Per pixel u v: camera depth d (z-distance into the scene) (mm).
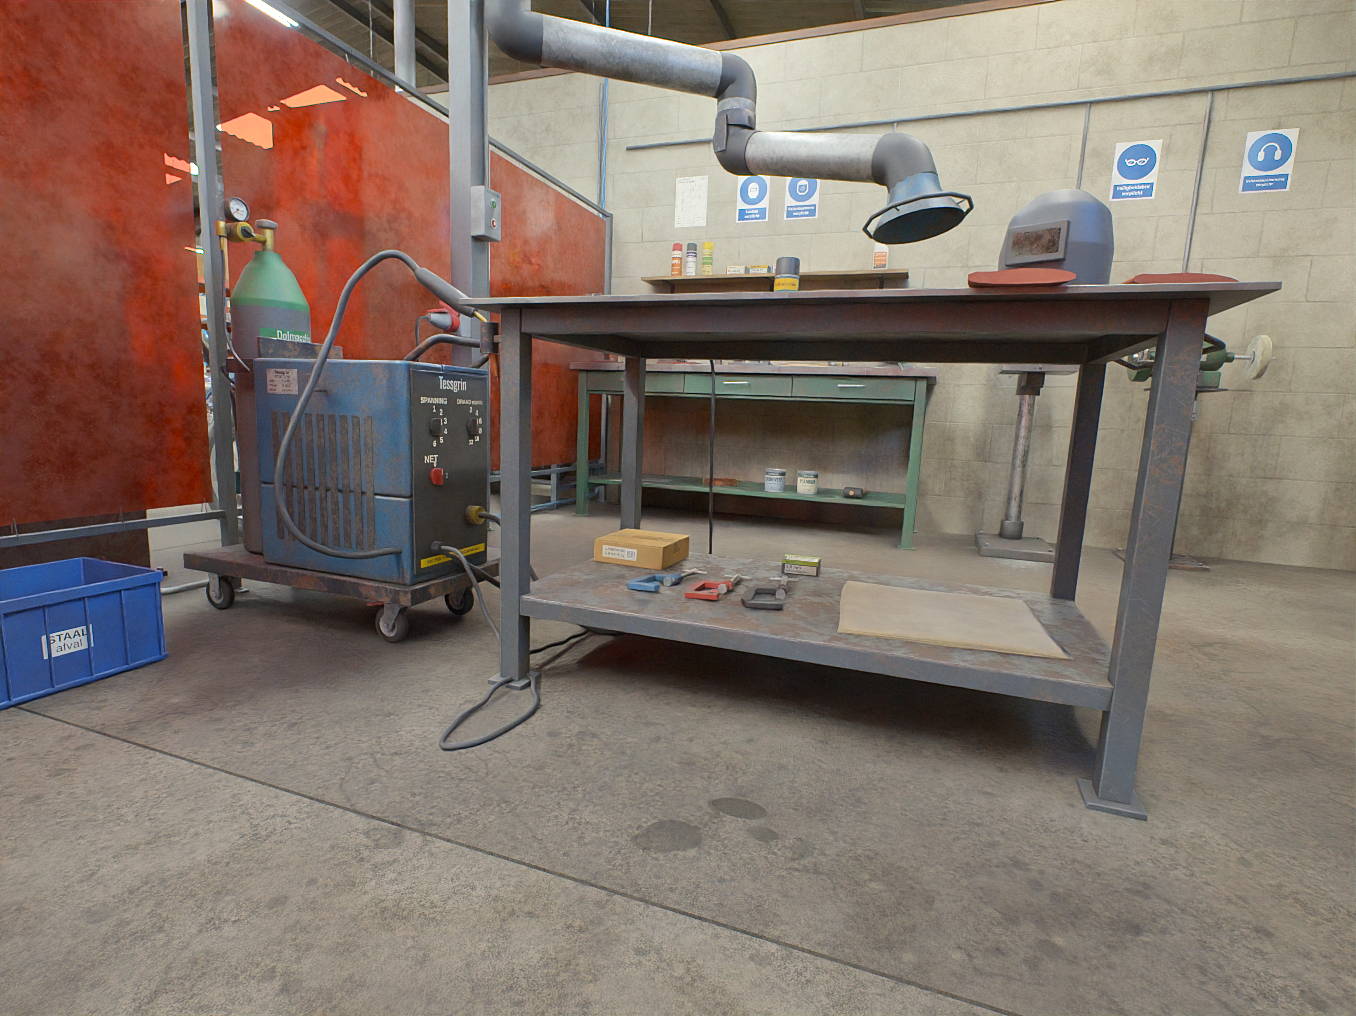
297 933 828
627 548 1892
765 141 2649
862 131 3898
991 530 3937
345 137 5153
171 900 873
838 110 3927
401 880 927
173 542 2929
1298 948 871
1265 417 3423
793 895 929
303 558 1871
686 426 4504
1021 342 1694
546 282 4265
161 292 6045
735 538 3570
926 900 930
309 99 12034
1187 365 1054
